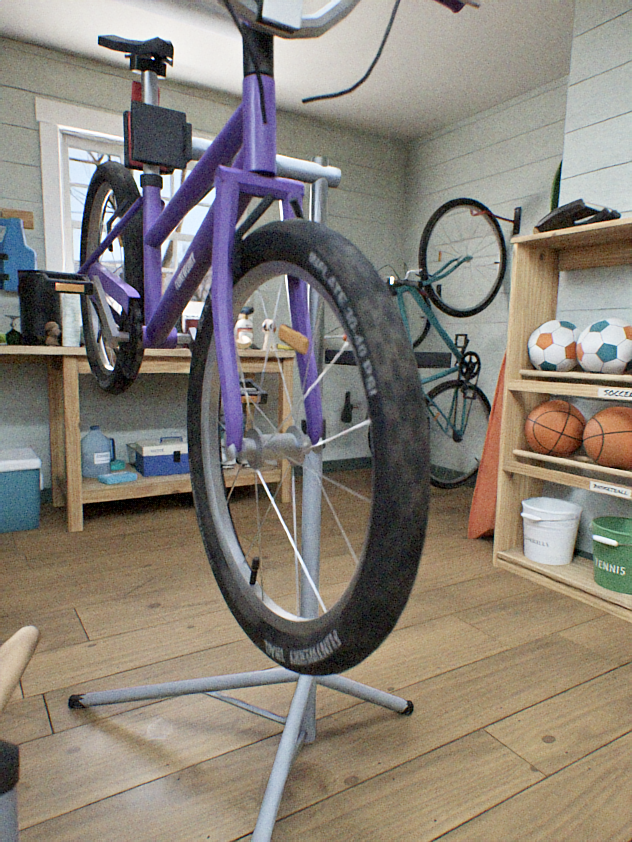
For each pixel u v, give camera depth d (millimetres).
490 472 2786
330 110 3833
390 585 489
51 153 3176
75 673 1674
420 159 4293
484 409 3764
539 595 2276
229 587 770
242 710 1521
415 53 3075
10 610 2054
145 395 3620
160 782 1269
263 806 1058
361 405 4492
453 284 4077
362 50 3056
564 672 1738
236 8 611
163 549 2684
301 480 4113
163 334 1019
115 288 1050
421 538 483
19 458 2883
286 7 614
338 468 4434
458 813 1205
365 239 4318
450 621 2041
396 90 3517
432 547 2792
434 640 1906
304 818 1182
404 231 4480
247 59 655
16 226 3024
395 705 1483
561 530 2374
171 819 1173
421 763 1344
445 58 3122
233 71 3322
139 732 1429
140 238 1114
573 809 1225
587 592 2205
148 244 1027
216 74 3364
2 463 2811
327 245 539
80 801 1215
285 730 1196
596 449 2157
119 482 3055
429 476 478
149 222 1024
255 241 645
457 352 3567
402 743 1409
